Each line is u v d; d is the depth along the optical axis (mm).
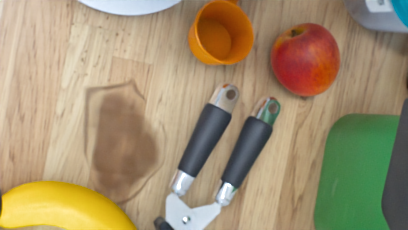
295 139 641
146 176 582
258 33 610
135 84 567
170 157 589
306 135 646
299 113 640
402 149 122
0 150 527
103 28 549
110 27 552
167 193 592
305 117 643
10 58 521
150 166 582
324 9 637
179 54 580
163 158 586
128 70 563
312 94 590
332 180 630
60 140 546
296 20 626
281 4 617
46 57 533
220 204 593
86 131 554
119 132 566
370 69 669
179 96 585
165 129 584
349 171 602
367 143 579
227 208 619
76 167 554
